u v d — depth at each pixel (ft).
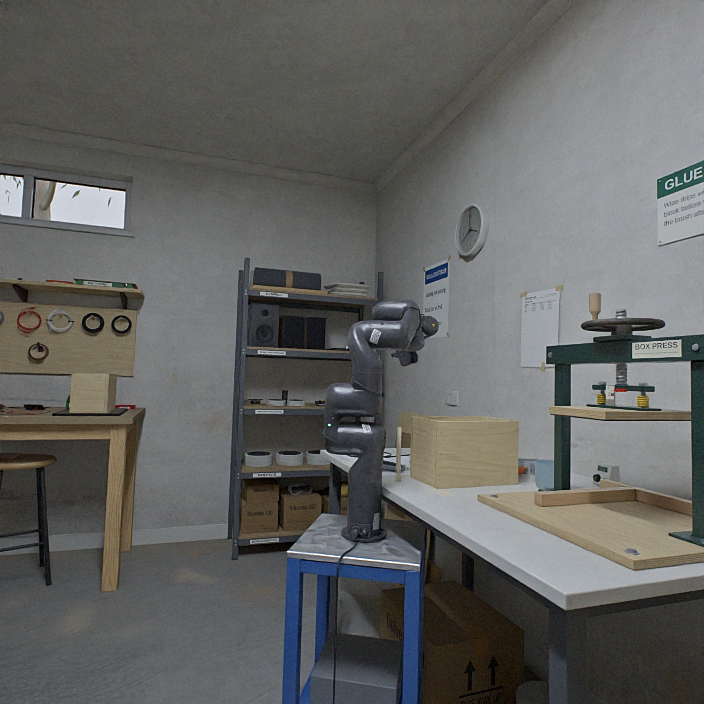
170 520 10.108
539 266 6.192
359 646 4.497
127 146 10.104
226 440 10.541
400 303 4.659
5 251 9.387
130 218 10.417
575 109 5.719
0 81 8.035
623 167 5.033
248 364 10.765
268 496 9.805
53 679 5.514
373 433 4.298
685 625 4.200
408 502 3.967
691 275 4.291
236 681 5.573
